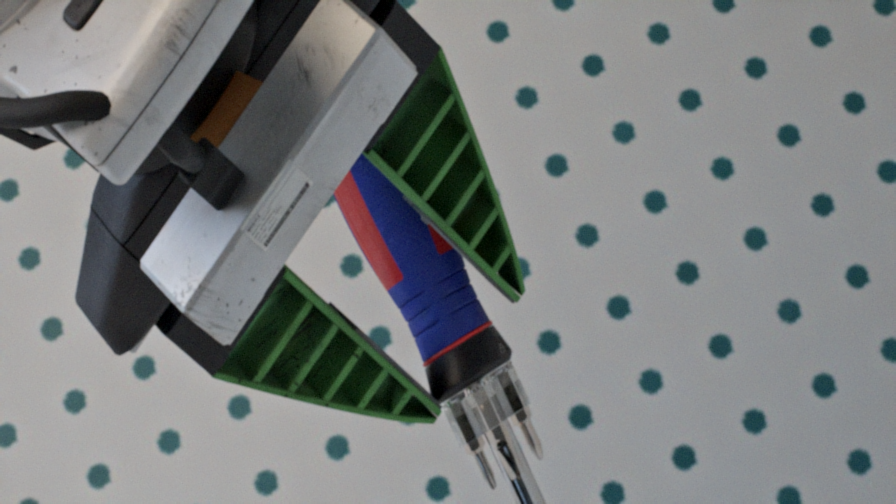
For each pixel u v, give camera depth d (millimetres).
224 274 653
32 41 633
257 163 655
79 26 625
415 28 731
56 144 1043
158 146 624
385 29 726
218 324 661
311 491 965
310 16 664
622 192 1006
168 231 662
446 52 1043
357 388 773
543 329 984
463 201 762
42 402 993
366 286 1000
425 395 782
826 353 967
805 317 975
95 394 992
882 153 1002
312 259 1008
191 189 663
